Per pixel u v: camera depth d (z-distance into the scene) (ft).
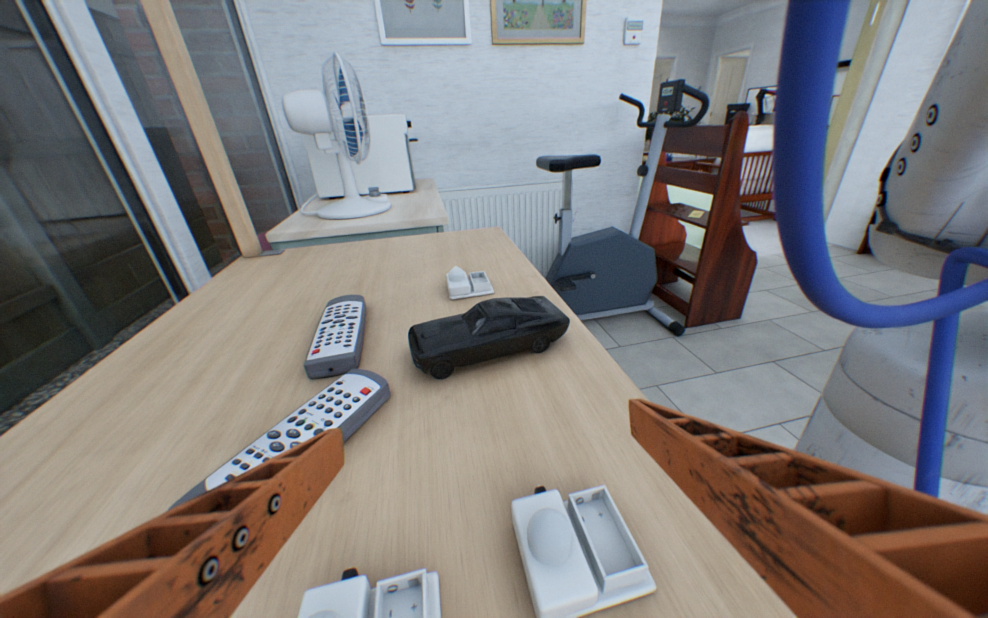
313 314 1.675
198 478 0.897
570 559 0.631
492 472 0.875
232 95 4.902
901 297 6.790
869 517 0.191
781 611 0.608
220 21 4.554
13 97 5.704
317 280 2.055
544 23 5.357
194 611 0.183
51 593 0.172
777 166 0.207
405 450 0.946
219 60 4.714
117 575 0.173
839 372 0.768
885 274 7.736
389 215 3.211
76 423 1.092
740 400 4.563
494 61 5.439
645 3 5.564
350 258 2.381
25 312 5.461
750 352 5.458
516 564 0.691
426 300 1.755
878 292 7.011
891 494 0.189
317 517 0.792
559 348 1.336
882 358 0.668
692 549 0.700
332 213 3.147
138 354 1.429
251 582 0.225
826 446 0.790
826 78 0.173
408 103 5.420
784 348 5.510
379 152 3.968
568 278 5.571
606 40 5.665
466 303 1.707
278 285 2.014
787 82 0.180
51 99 6.304
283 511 0.263
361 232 2.980
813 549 0.167
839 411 0.755
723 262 5.683
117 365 1.366
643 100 6.207
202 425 1.061
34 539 0.776
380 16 4.848
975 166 0.463
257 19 4.625
